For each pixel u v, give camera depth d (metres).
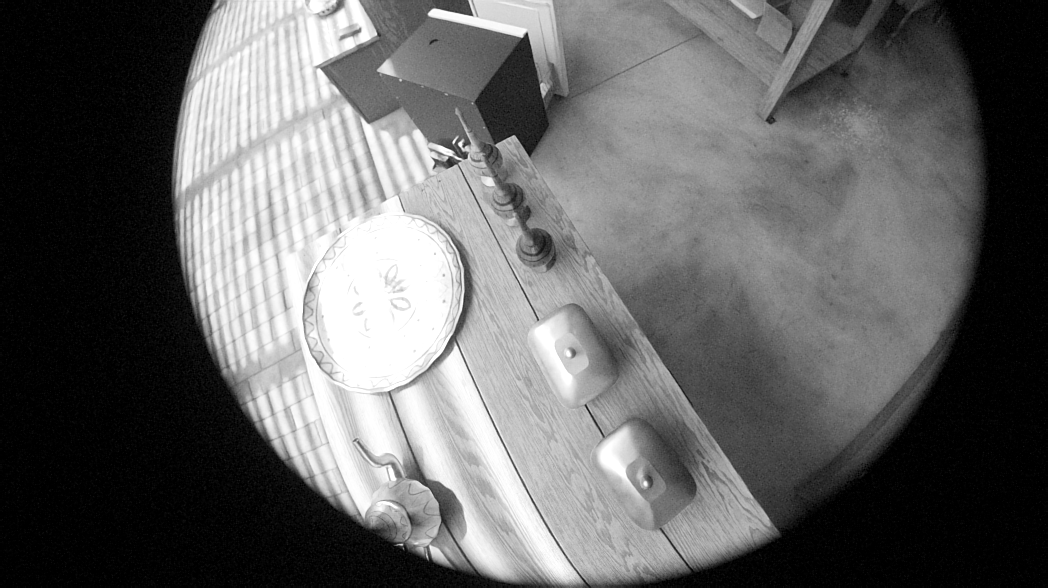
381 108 1.829
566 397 0.456
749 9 1.786
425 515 0.407
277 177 1.733
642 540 0.431
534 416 0.524
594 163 1.649
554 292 0.615
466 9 2.285
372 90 1.720
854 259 1.353
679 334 1.275
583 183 1.601
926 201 1.444
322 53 1.481
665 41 2.014
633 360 0.555
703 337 1.264
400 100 1.361
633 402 0.526
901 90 1.761
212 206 1.678
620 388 0.537
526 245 0.543
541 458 0.495
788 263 1.369
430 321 0.598
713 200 1.522
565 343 0.482
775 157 1.605
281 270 1.485
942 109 1.687
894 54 1.896
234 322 1.364
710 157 1.626
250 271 1.485
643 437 0.425
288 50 2.264
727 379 1.189
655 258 1.417
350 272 0.648
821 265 1.354
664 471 0.402
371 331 0.594
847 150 1.599
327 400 0.542
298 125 1.901
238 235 1.580
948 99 1.719
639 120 1.752
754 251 1.403
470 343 0.582
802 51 1.318
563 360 0.471
